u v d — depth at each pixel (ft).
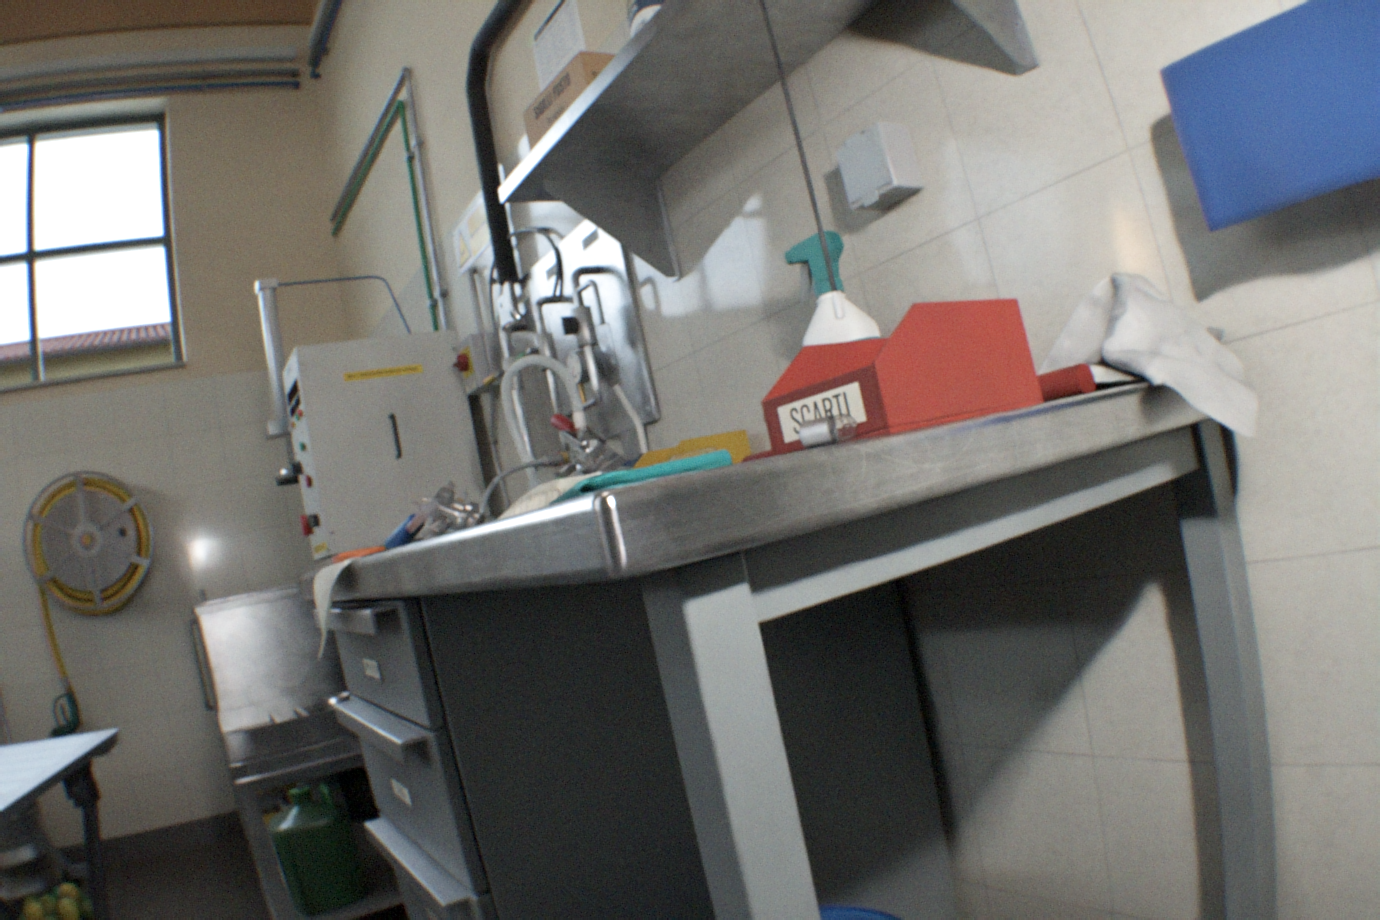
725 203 4.402
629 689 2.980
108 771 9.034
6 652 8.632
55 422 9.405
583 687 2.897
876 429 1.706
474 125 6.529
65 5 9.821
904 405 1.714
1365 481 2.128
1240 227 2.353
